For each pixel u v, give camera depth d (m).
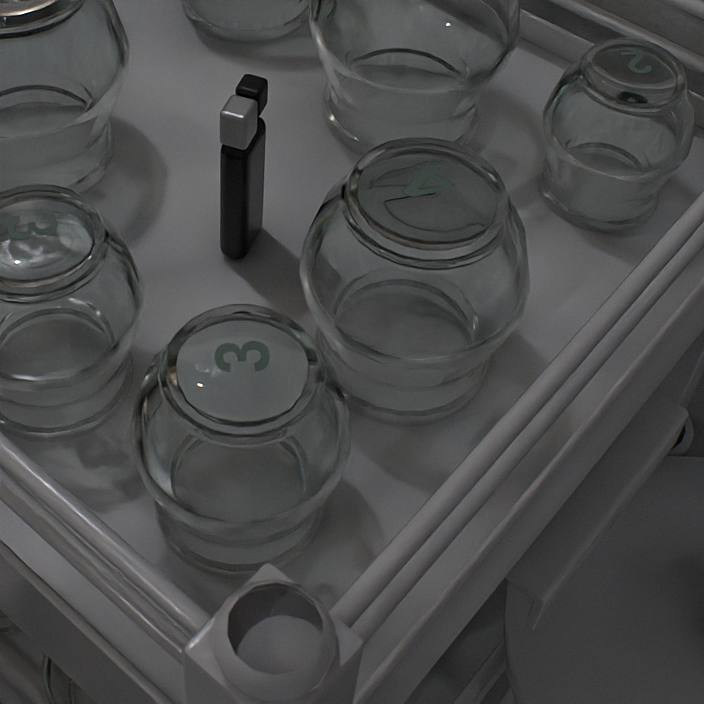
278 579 0.312
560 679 0.545
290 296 0.473
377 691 0.356
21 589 0.386
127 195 0.510
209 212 0.504
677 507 0.607
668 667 0.546
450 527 0.360
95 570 0.349
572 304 0.472
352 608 0.316
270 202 0.509
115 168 0.522
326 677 0.300
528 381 0.446
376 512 0.407
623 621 0.564
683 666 0.547
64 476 0.415
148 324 0.462
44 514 0.361
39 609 0.384
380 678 0.353
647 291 0.426
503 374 0.448
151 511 0.406
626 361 0.453
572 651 0.553
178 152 0.529
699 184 0.520
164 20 0.595
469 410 0.436
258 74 0.567
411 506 0.409
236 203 0.460
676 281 0.481
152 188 0.513
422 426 0.431
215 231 0.497
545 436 0.429
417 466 0.420
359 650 0.306
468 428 0.431
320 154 0.530
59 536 0.356
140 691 0.354
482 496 0.368
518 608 0.570
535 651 0.555
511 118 0.548
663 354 0.462
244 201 0.460
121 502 0.408
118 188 0.513
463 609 0.400
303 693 0.294
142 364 0.449
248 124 0.433
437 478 0.417
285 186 0.515
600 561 0.586
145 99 0.554
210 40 0.585
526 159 0.529
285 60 0.575
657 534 0.597
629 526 0.600
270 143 0.534
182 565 0.392
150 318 0.464
